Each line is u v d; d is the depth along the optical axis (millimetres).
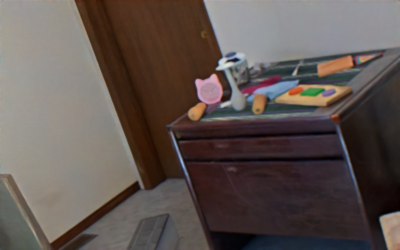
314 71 3730
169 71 4936
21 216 3737
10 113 4813
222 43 4392
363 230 3257
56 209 4967
